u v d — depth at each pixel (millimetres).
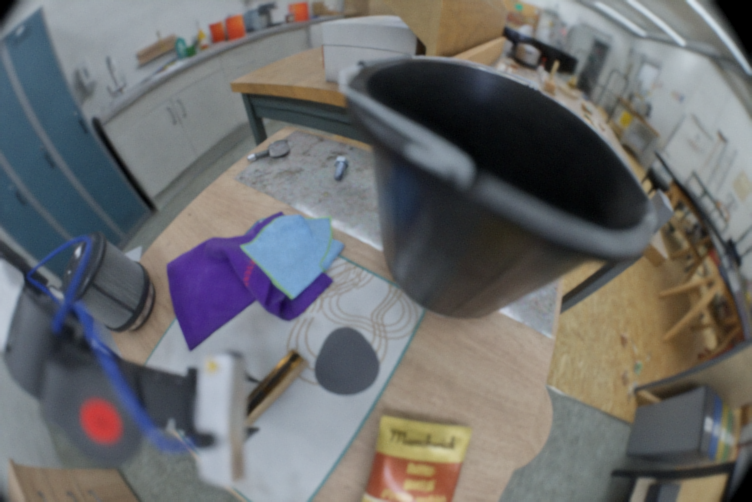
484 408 281
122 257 279
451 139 350
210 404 120
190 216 456
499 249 149
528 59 968
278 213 426
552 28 3454
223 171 1677
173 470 653
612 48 2621
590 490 539
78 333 94
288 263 380
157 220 1431
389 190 202
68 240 812
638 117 1900
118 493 401
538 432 464
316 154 552
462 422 273
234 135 1825
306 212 454
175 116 1195
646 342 933
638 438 560
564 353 982
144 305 309
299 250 398
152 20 783
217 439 109
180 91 1120
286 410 279
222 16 1274
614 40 2386
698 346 767
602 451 649
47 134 422
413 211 184
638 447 518
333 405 285
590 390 854
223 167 1705
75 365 69
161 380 143
